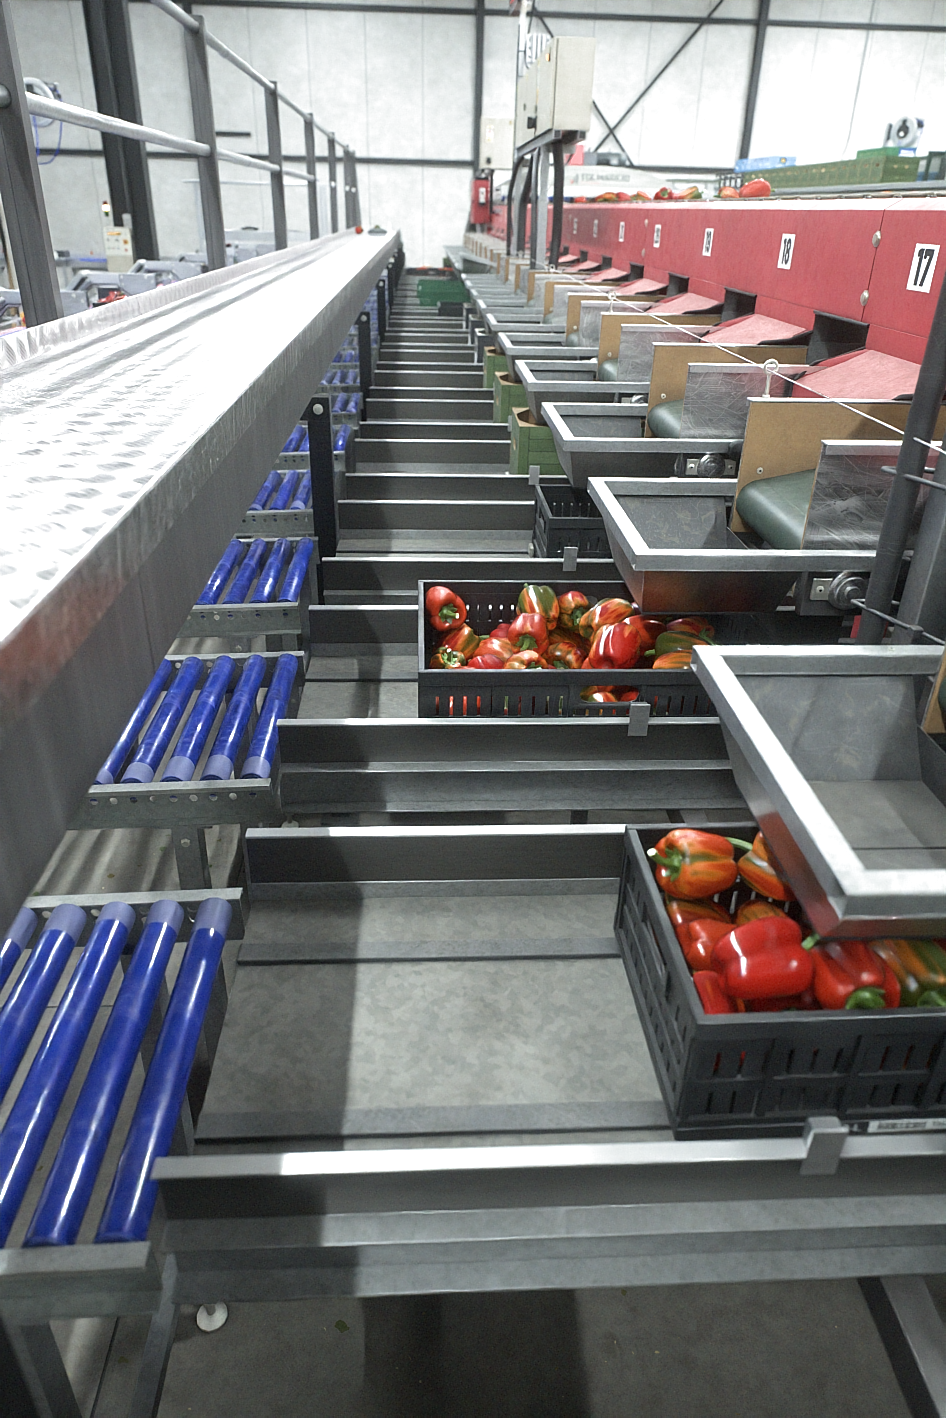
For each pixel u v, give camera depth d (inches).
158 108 685.31
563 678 56.43
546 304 168.41
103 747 31.81
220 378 73.18
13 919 24.75
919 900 26.79
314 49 673.03
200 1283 32.44
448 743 57.17
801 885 33.21
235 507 54.64
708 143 713.63
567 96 171.66
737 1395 61.78
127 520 34.20
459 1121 35.88
